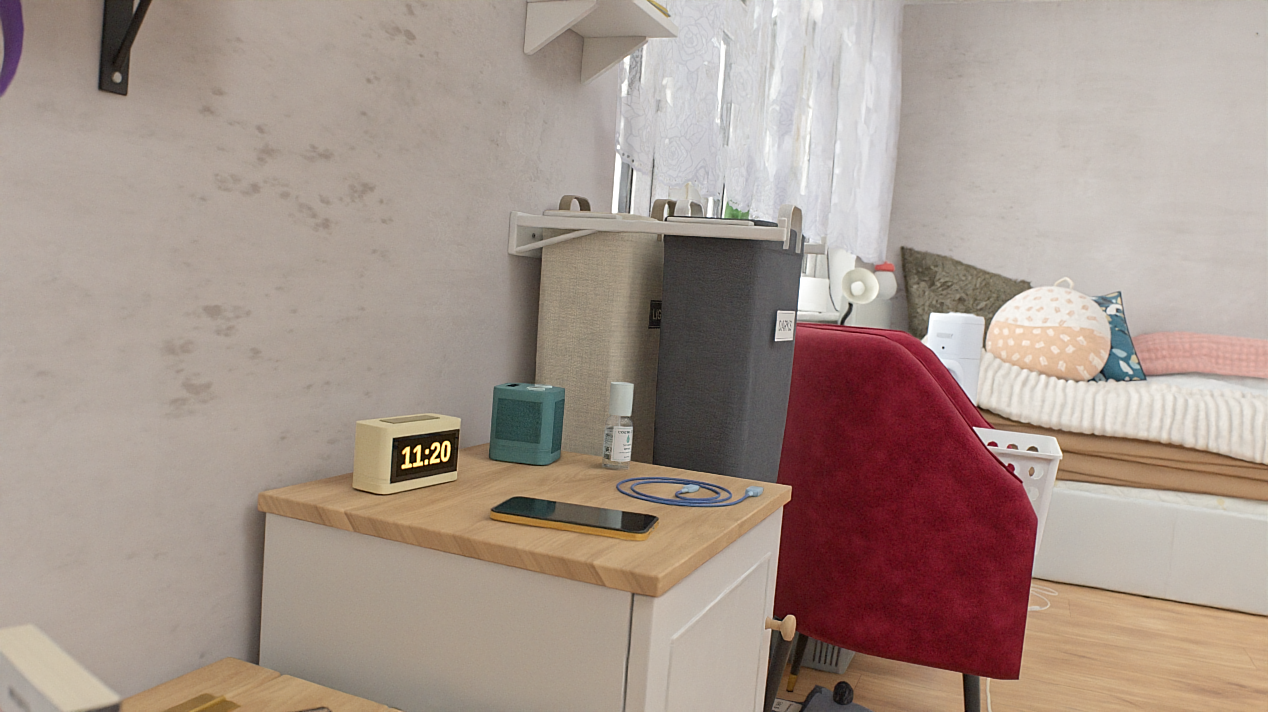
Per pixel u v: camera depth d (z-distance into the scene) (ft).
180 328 2.667
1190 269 12.431
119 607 2.559
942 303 12.944
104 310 2.434
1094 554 9.906
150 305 2.565
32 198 2.219
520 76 4.244
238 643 2.988
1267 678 7.597
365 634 2.819
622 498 3.290
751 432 4.061
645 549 2.659
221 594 2.904
